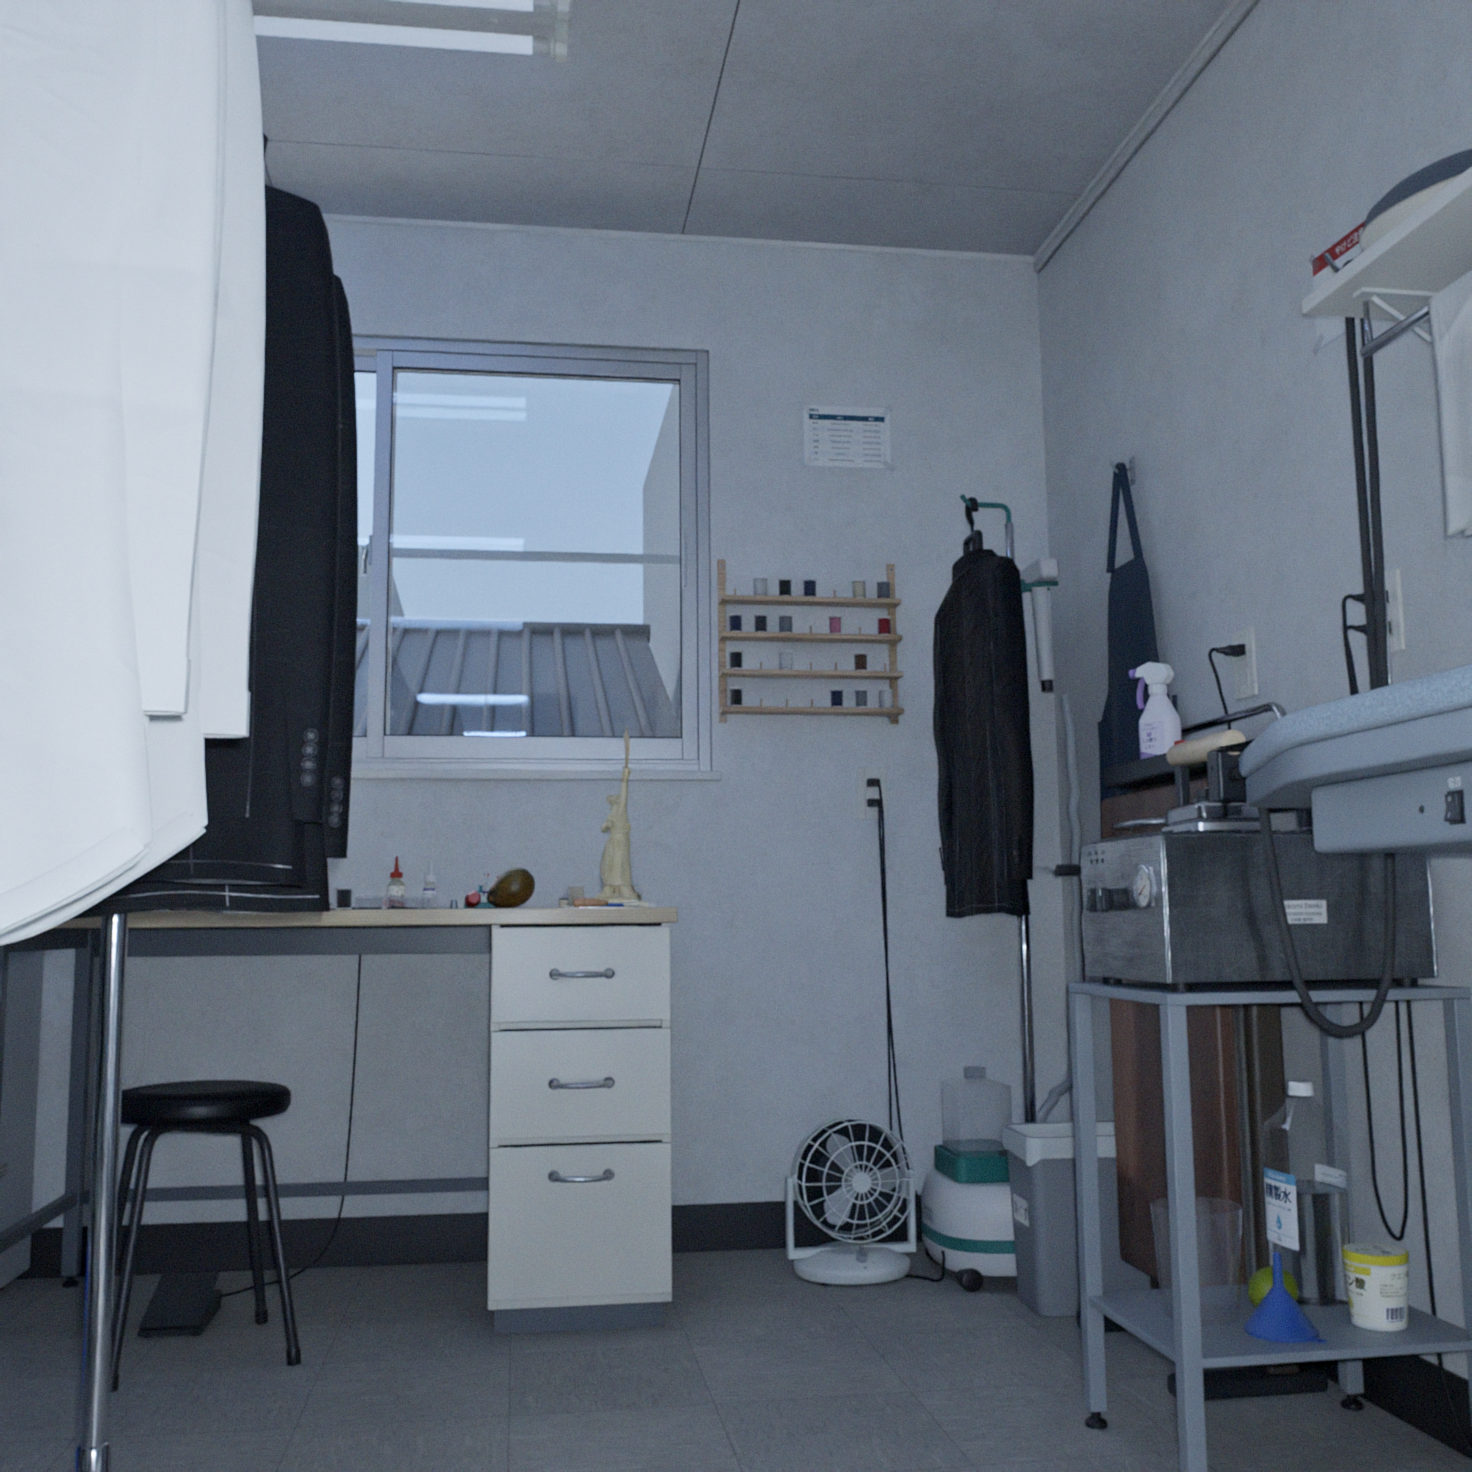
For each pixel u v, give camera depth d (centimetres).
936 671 337.6
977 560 308.7
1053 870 345.6
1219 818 196.6
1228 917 190.9
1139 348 304.4
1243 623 259.6
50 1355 246.8
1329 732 139.9
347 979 318.4
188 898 151.1
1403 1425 206.8
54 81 84.1
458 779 327.6
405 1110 316.6
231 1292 286.8
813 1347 248.9
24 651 79.7
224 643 100.6
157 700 81.7
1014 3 263.0
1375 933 193.7
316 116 297.9
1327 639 232.3
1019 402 360.4
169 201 85.7
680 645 342.2
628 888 311.8
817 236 353.6
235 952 306.9
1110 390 319.4
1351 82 226.3
